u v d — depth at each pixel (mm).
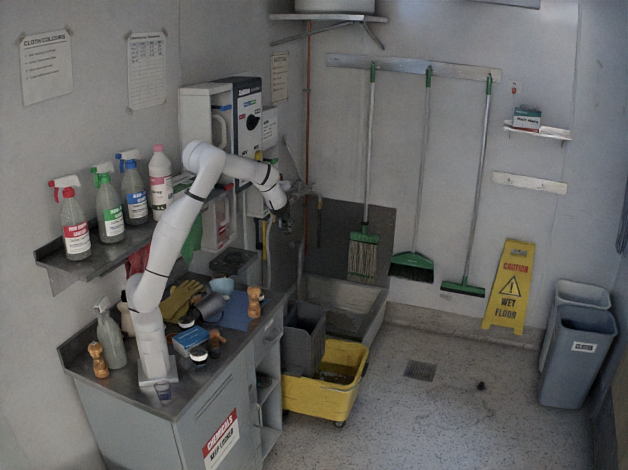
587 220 2684
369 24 2735
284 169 2961
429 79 2685
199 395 1463
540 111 2547
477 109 2703
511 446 2313
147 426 1438
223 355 1626
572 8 2269
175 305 1856
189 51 1886
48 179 1350
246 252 2435
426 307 3298
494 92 2629
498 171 2788
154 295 1358
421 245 3147
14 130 1188
